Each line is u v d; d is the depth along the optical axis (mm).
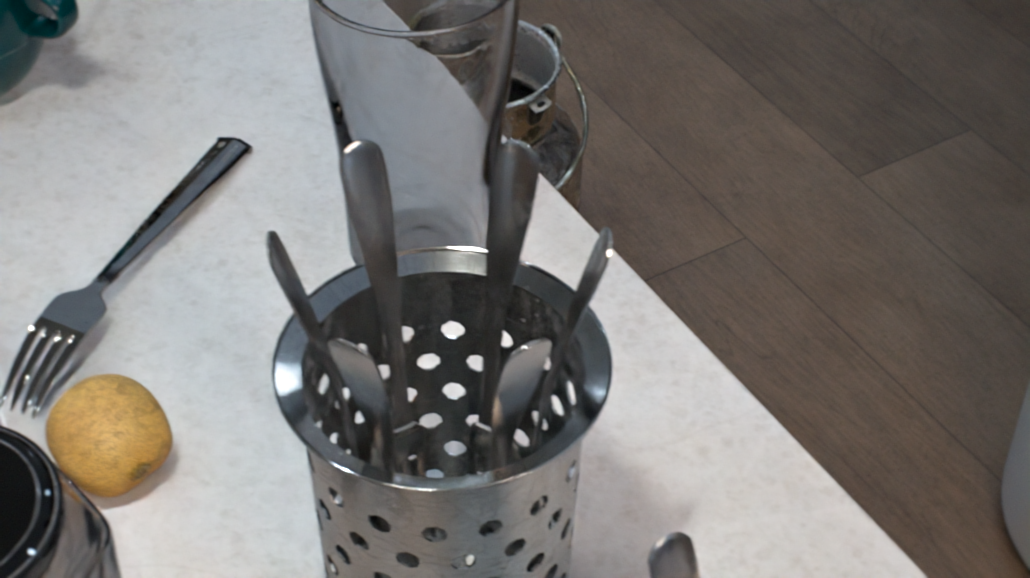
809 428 1949
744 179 2238
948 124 2313
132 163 920
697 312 2074
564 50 2426
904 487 1890
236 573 737
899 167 2254
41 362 804
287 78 969
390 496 611
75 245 876
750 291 2098
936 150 2277
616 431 791
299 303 608
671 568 524
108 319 841
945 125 2312
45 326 814
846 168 2253
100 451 741
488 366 676
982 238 2161
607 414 798
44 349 809
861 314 2071
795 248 2150
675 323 838
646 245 2154
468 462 738
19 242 878
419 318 685
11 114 948
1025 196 2215
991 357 2022
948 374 2004
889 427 1949
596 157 2269
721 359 2021
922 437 1939
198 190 891
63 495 614
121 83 966
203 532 752
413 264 672
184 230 884
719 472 774
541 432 654
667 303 2084
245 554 744
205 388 810
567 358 662
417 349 696
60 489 615
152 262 868
